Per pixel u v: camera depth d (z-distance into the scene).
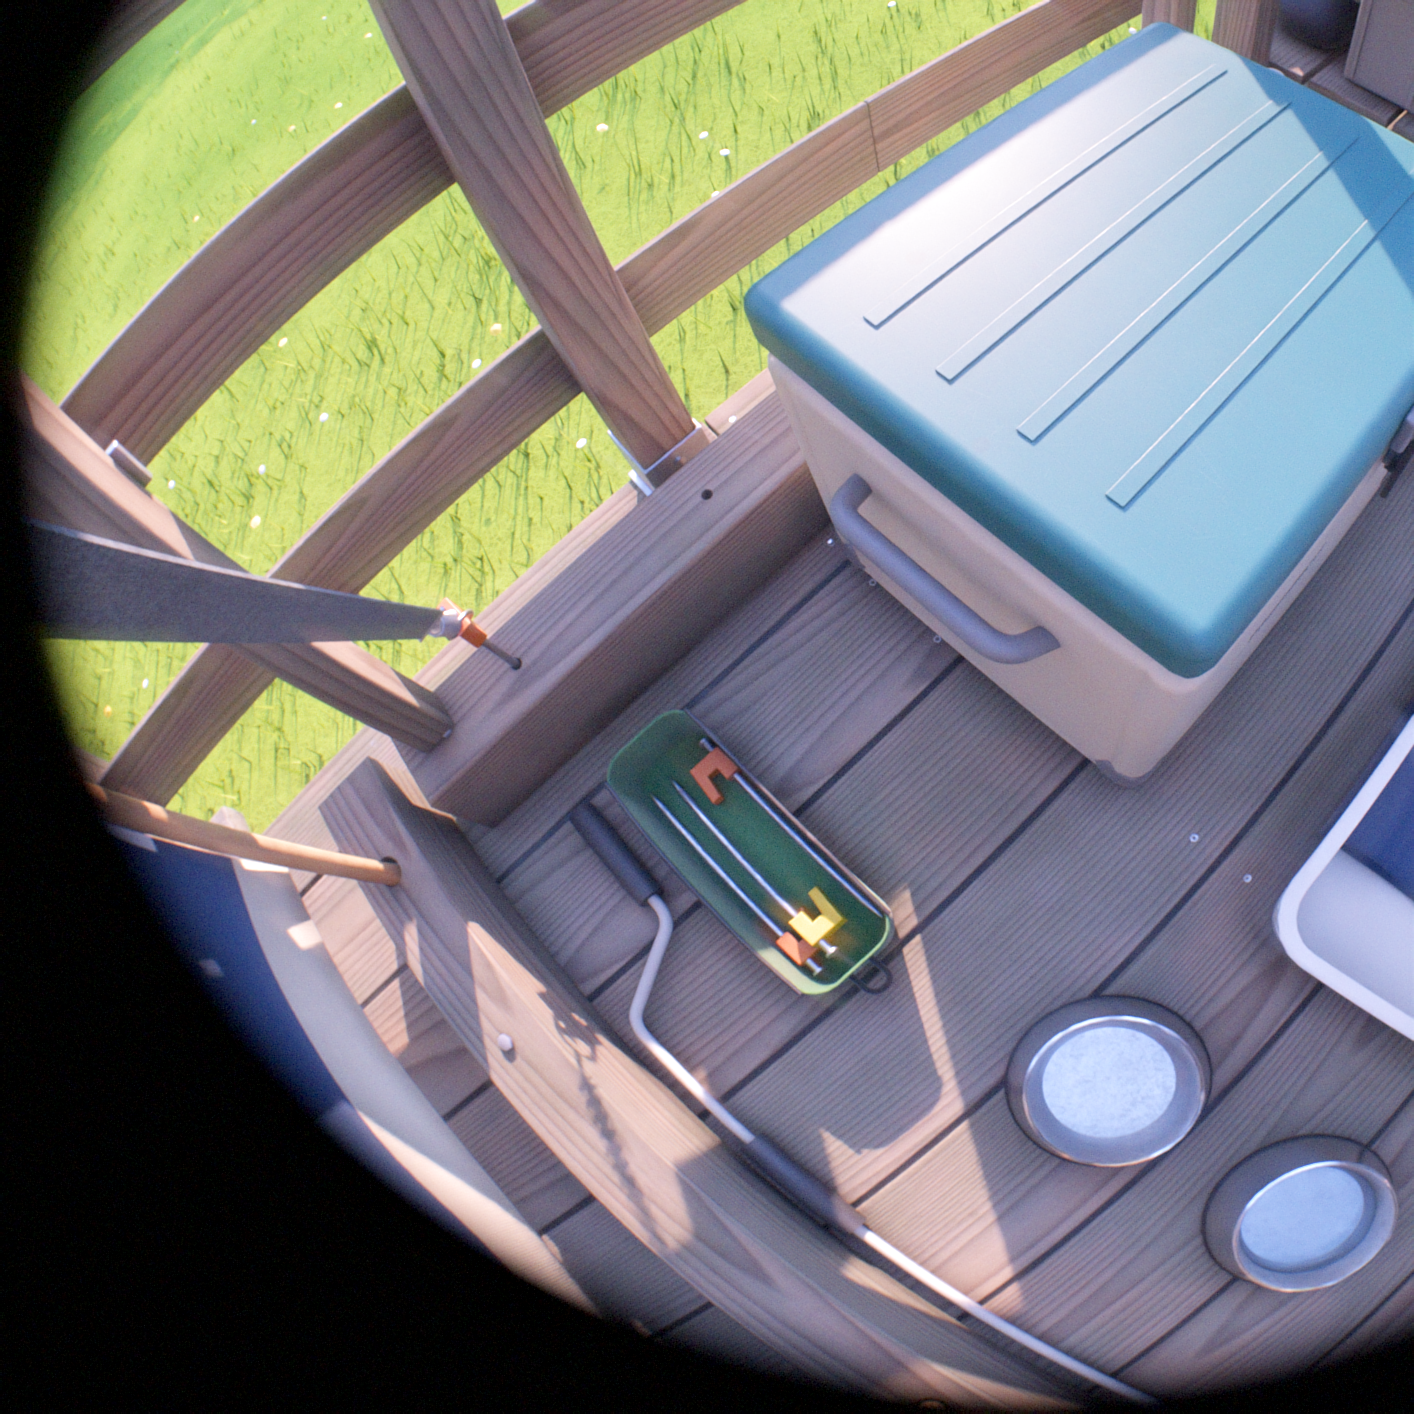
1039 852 0.715
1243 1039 0.611
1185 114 0.633
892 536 0.660
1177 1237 0.499
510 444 0.747
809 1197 0.501
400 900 0.546
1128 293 0.534
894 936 0.670
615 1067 0.532
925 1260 0.487
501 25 0.453
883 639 0.827
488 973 0.522
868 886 0.696
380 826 0.581
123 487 0.309
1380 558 0.867
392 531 0.671
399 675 0.601
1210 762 0.758
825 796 0.741
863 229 0.566
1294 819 0.725
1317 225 0.568
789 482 0.790
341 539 0.622
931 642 0.826
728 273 0.861
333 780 0.704
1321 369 0.502
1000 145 0.612
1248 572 0.434
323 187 0.462
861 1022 0.624
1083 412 0.486
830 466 0.650
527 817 0.711
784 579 0.861
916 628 0.834
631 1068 0.552
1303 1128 0.556
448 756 0.627
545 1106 0.461
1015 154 0.606
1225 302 0.530
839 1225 0.486
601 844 0.676
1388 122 1.041
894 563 0.560
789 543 0.851
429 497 0.692
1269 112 0.635
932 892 0.694
